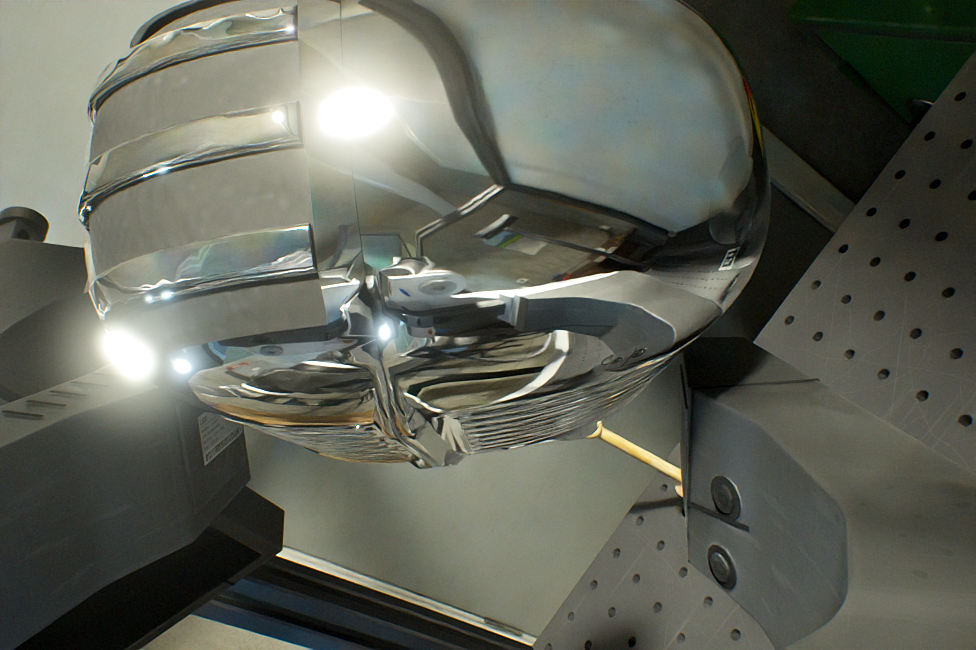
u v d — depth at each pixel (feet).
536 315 0.277
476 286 0.270
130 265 0.281
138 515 0.405
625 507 5.346
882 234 1.649
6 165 3.572
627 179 0.274
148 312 0.288
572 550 5.334
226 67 0.284
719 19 4.338
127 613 0.595
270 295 0.274
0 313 0.717
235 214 0.272
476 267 0.269
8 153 3.558
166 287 0.276
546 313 0.277
